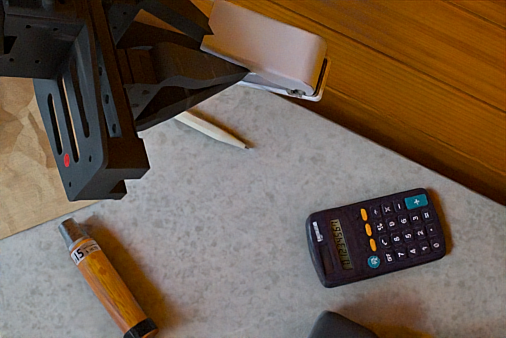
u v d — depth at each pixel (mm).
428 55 487
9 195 595
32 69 313
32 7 276
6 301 571
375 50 521
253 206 596
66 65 310
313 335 502
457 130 564
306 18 528
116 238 587
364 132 660
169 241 586
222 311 570
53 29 292
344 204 597
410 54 498
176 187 600
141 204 596
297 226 591
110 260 581
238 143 603
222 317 568
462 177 640
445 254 573
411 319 568
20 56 301
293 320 568
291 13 531
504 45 433
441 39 462
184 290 575
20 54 300
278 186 601
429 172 605
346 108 633
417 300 573
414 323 567
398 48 499
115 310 545
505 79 465
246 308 570
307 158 608
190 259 582
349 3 478
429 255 571
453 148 599
